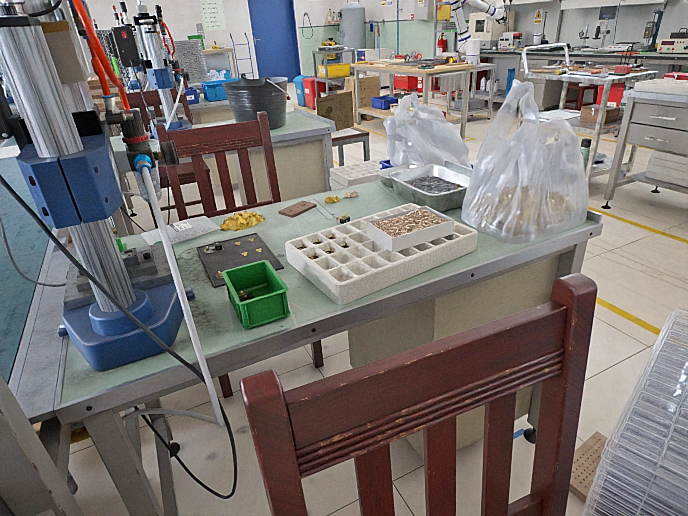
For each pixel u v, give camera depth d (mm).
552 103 5275
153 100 2817
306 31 10480
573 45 5402
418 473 1302
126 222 2465
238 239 1063
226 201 1695
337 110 2634
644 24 4636
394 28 8618
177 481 1327
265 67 10583
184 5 9175
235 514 1225
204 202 1665
